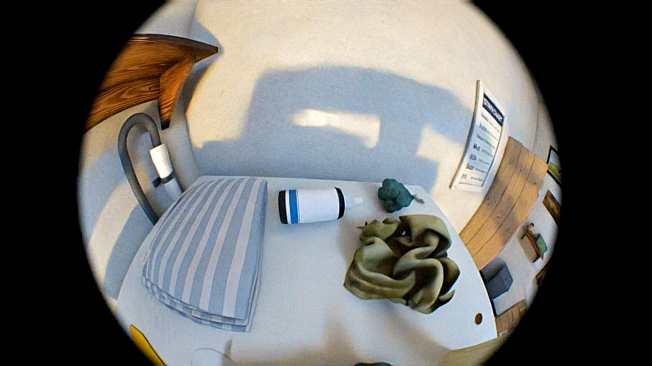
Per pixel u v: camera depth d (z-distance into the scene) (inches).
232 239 6.22
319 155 15.31
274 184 13.46
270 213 10.16
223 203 8.24
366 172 16.40
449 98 9.88
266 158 15.49
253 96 11.41
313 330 4.01
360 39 7.88
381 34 7.14
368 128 13.41
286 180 14.19
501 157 12.31
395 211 10.96
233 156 15.21
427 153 14.49
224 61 8.51
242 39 7.28
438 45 5.98
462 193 18.13
